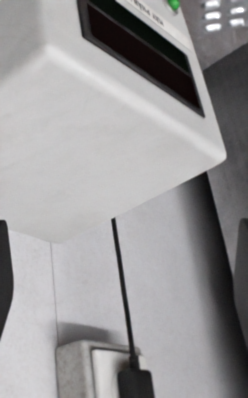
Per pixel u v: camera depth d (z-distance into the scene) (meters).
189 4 0.557
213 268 0.894
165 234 0.834
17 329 0.548
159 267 0.781
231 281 0.920
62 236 0.458
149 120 0.323
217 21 0.579
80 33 0.296
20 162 0.354
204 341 0.776
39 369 0.543
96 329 0.629
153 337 0.696
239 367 0.813
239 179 0.821
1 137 0.329
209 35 0.598
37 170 0.364
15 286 0.573
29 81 0.286
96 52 0.299
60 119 0.316
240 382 0.796
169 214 0.870
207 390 0.727
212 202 1.006
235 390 0.776
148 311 0.714
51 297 0.602
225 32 0.595
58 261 0.637
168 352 0.704
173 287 0.783
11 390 0.507
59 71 0.281
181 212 0.902
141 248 0.770
